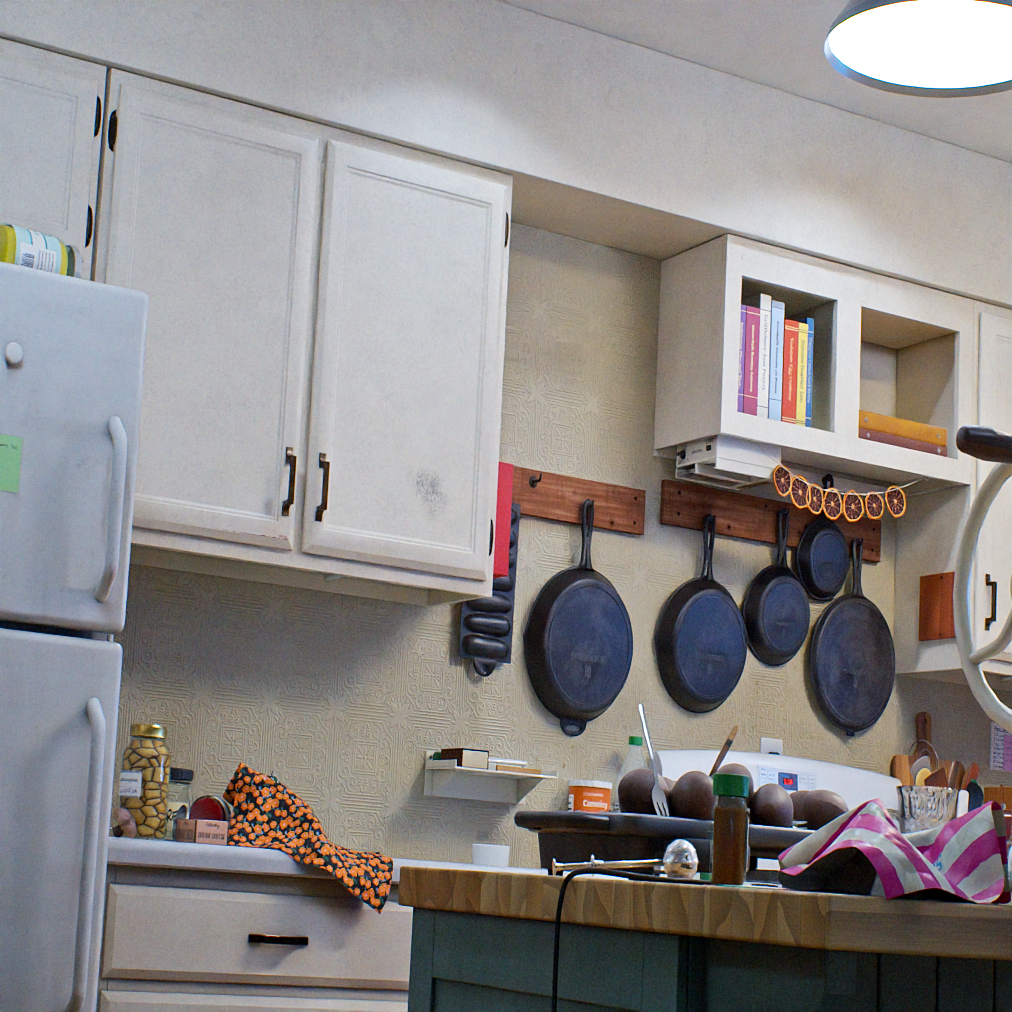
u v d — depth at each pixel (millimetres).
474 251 4586
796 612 5276
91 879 3487
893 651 5441
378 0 4511
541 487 4962
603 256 5143
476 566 4502
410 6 4551
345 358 4396
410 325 4485
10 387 3554
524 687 4906
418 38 4553
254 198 4323
